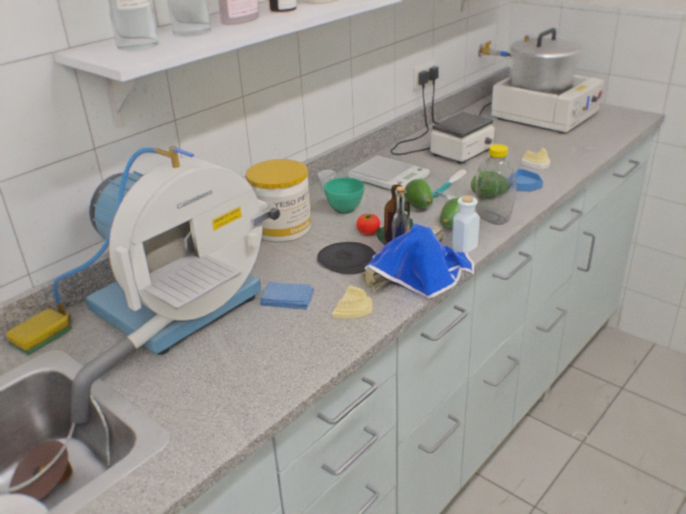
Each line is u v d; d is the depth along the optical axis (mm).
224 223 1251
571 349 2359
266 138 1718
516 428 2278
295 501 1273
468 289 1558
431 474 1745
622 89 2298
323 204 1773
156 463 1039
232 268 1197
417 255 1376
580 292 2226
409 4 1987
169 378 1207
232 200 1248
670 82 2187
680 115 2209
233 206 1255
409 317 1337
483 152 2026
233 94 1591
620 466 2123
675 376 2463
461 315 1493
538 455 2174
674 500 2006
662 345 2607
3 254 1288
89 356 1270
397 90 2077
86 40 1278
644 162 2311
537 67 2114
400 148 2080
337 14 1454
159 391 1179
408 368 1454
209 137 1577
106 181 1326
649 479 2075
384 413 1436
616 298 2607
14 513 1059
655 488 2046
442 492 1846
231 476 1097
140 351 1277
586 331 2432
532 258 1807
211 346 1281
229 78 1567
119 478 1015
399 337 1379
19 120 1231
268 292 1402
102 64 1150
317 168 1875
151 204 1114
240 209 1271
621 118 2221
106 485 1005
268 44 1624
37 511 1063
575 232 1999
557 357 2262
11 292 1325
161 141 1479
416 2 2010
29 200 1293
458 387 1698
